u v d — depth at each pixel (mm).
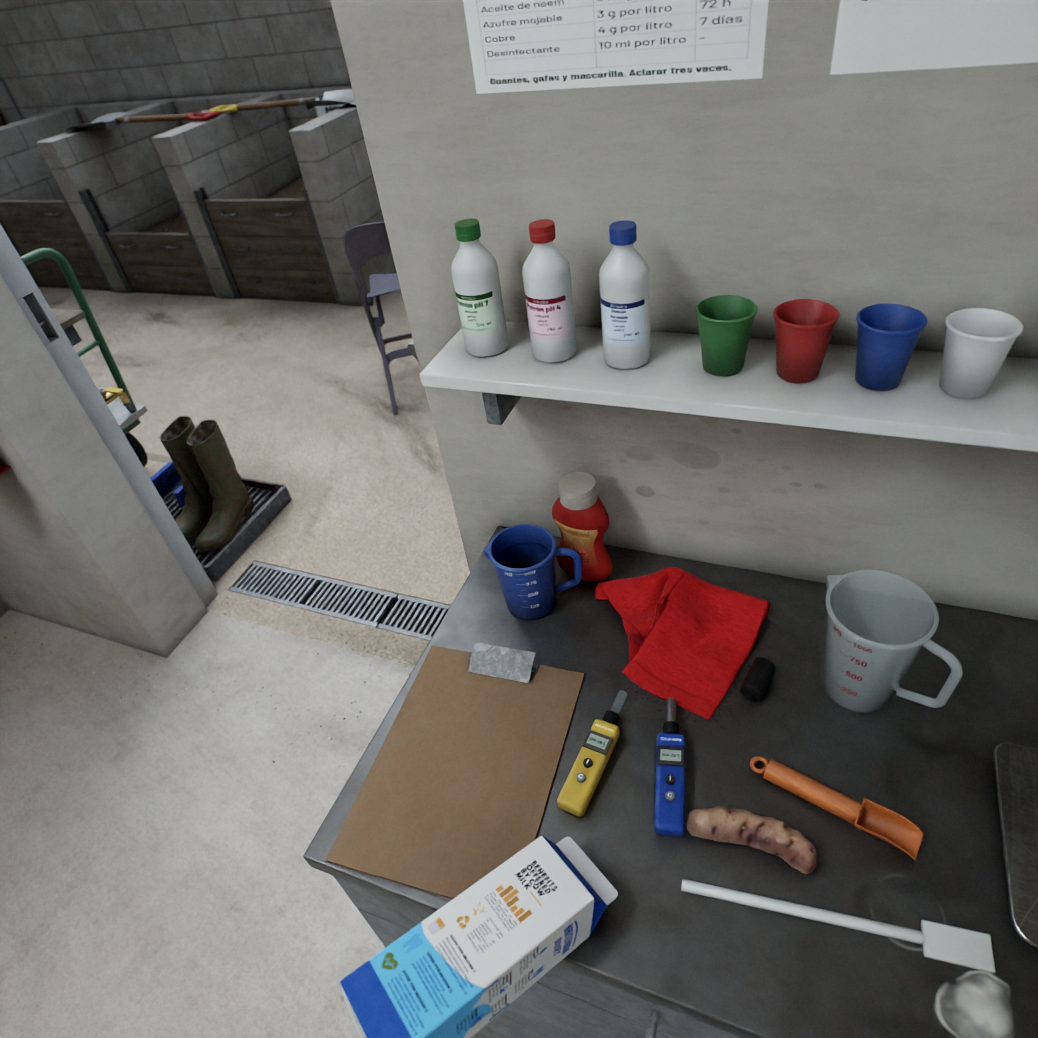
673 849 778
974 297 722
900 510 916
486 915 660
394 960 627
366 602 2317
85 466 1861
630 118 731
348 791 876
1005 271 697
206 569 2421
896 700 882
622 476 1052
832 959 681
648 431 982
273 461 2987
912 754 826
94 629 2289
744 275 794
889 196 692
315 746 1911
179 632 2248
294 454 3008
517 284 907
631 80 705
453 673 992
